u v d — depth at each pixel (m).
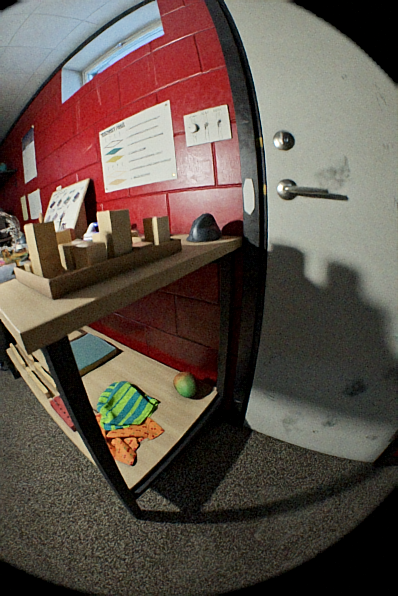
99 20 0.577
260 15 0.287
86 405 0.328
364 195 0.389
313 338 0.598
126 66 0.690
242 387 0.823
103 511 0.572
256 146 0.536
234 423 0.910
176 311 0.960
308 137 0.435
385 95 0.195
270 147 0.516
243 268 0.684
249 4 0.269
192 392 0.819
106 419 0.750
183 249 0.541
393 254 0.371
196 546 0.410
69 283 0.319
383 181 0.335
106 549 0.405
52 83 1.044
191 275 0.849
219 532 0.453
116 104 0.801
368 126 0.300
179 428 0.718
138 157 0.827
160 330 1.069
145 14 0.551
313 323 0.588
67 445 0.876
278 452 0.727
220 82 0.516
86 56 0.881
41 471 0.721
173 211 0.810
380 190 0.350
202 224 0.606
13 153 1.742
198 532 0.469
